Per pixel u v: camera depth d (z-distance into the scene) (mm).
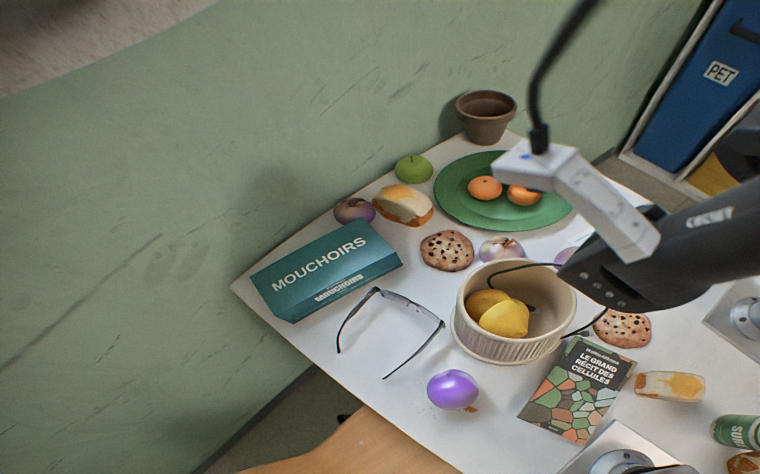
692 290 212
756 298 520
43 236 336
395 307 546
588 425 479
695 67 1029
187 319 571
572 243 569
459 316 402
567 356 503
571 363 500
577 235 573
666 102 1158
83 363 477
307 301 498
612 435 485
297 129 424
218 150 377
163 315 519
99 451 666
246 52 329
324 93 407
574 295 390
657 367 521
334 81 403
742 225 138
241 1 308
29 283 360
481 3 461
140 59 292
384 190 505
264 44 334
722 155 285
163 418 739
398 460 765
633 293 260
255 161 422
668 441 493
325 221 588
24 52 263
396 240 575
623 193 599
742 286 540
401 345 532
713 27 950
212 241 481
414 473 758
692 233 165
